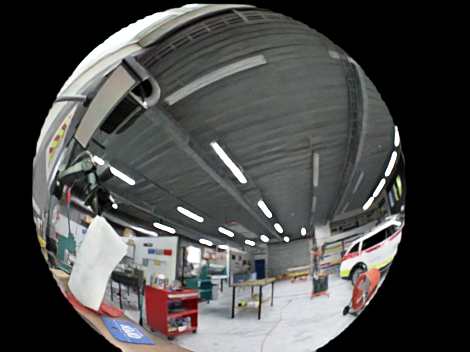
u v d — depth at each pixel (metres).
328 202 6.278
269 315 2.432
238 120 2.913
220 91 2.302
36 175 0.257
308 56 1.381
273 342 1.100
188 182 4.941
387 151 2.553
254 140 3.322
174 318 1.675
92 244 0.321
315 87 1.964
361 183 4.562
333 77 1.560
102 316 0.203
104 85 0.178
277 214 7.449
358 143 2.637
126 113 1.173
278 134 3.105
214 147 3.037
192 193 5.739
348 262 2.729
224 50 1.635
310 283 5.703
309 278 7.766
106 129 1.285
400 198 2.609
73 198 4.680
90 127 0.258
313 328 1.116
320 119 2.590
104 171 0.478
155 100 1.327
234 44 1.519
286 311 2.469
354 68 0.908
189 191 5.525
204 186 5.253
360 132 2.307
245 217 7.727
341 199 5.217
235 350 1.025
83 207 5.573
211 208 6.824
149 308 1.493
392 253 0.906
